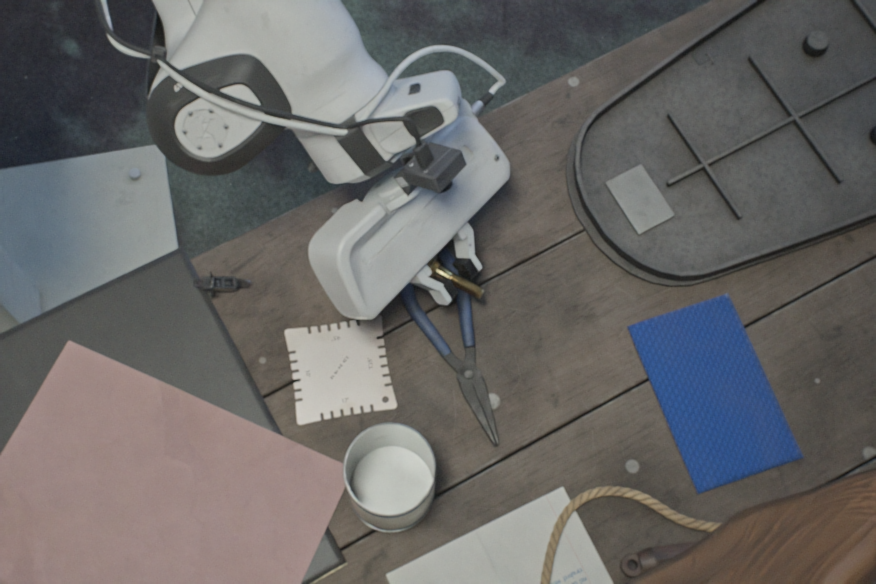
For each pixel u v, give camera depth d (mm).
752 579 412
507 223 1131
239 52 917
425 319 1085
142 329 1088
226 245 1120
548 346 1091
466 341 1080
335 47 923
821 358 1090
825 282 1118
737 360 1086
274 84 923
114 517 1031
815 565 389
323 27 916
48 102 2064
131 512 1033
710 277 1109
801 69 1183
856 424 1070
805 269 1119
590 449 1059
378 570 1022
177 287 1102
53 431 1055
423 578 1020
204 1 925
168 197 1996
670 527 1038
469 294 1063
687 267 1113
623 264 1113
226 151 937
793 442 1061
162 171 2011
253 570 1017
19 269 1842
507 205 1137
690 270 1112
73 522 1029
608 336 1095
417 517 1011
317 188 2018
